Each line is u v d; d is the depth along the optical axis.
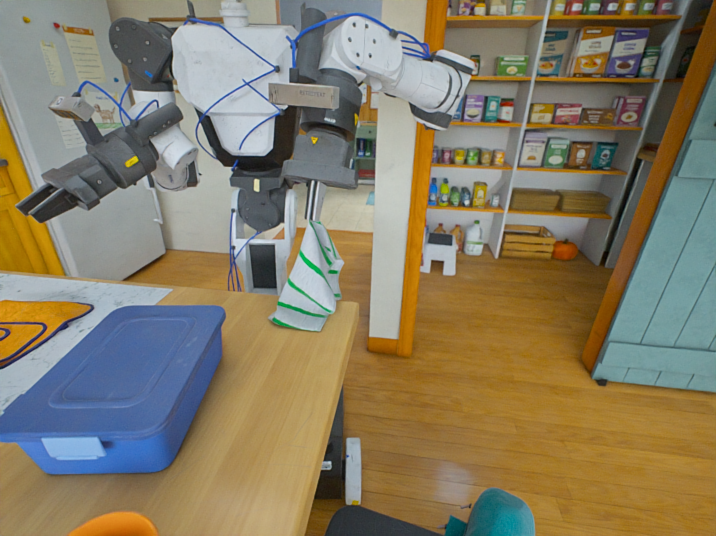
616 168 2.811
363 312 2.308
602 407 1.637
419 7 1.270
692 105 1.300
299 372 0.495
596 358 1.788
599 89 2.761
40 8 1.857
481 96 2.616
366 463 1.371
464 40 2.747
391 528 0.575
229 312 0.624
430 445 1.445
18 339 0.535
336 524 0.578
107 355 0.406
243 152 0.865
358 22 0.506
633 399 1.683
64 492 0.343
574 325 2.217
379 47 0.531
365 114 5.432
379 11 4.856
